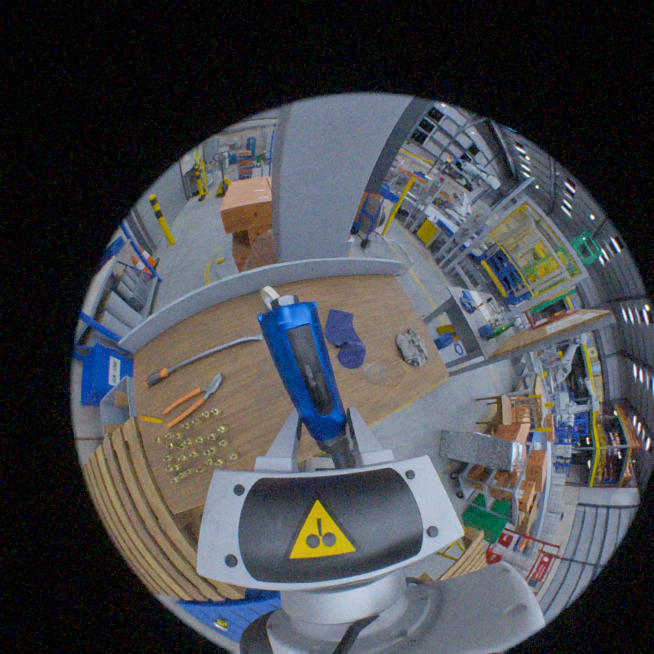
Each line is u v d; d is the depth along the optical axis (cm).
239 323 34.0
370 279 55.4
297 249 44.9
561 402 281.2
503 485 106.8
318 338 9.0
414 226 233.8
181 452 21.7
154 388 19.8
